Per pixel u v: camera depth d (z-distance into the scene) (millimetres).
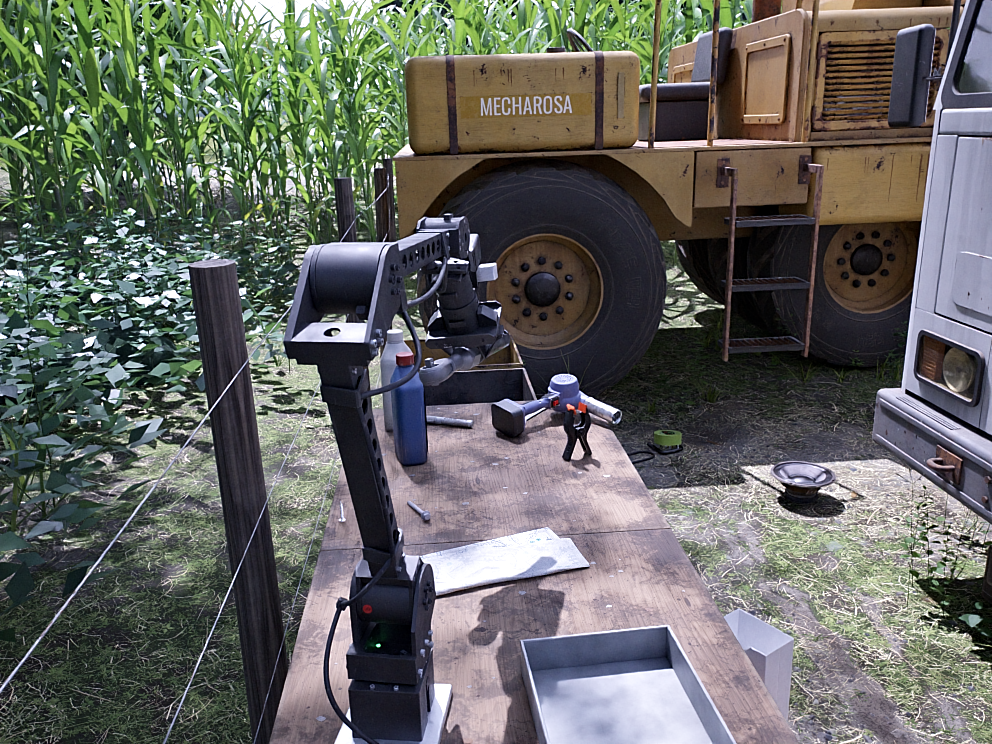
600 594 1257
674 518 3294
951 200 2495
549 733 973
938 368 2617
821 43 4126
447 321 1273
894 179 4198
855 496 3430
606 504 1549
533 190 4105
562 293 4433
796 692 2293
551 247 4357
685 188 4117
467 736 977
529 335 4476
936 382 2620
